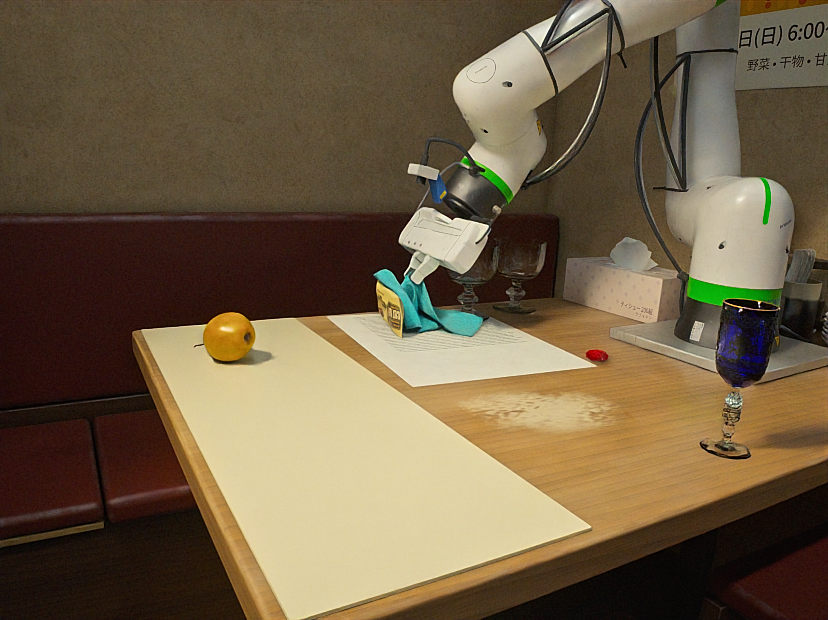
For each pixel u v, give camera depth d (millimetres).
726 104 1043
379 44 1545
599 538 469
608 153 1690
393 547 441
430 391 753
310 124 1507
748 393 798
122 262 1298
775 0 1259
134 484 1066
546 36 866
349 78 1528
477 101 897
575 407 724
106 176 1319
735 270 909
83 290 1273
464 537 457
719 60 1027
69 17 1219
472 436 635
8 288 1205
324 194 1564
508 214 1770
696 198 993
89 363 1309
